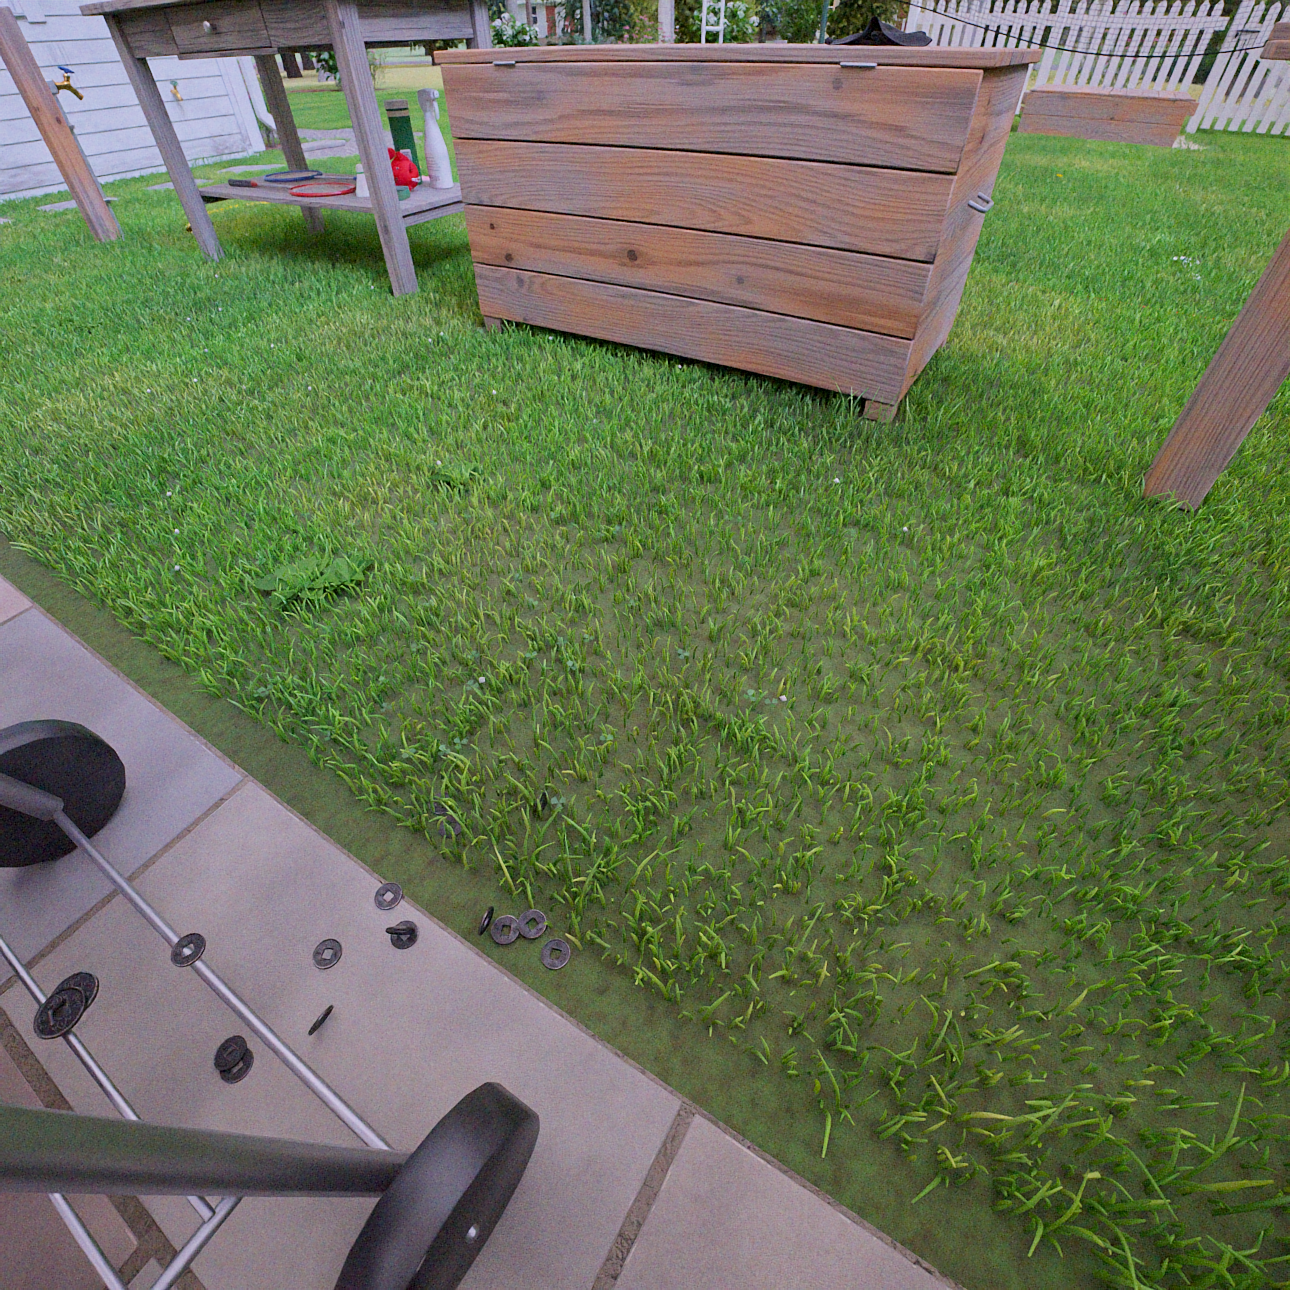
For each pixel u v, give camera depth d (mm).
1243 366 916
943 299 1316
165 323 1818
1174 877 593
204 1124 476
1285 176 3790
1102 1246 382
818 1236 429
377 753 713
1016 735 742
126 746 740
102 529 1038
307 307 1842
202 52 1878
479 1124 377
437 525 1061
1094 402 1354
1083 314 1830
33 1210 436
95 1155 220
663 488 1100
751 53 1027
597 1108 487
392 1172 370
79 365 1635
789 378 1354
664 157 1204
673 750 705
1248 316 888
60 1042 515
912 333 1168
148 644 865
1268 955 540
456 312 1814
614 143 1236
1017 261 2144
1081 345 1601
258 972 559
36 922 589
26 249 2654
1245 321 893
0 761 554
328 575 936
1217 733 729
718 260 1276
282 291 2038
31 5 3427
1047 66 5940
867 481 1120
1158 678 777
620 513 1038
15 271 2397
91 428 1328
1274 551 962
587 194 1332
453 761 708
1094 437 1264
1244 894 597
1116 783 676
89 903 603
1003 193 3221
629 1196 447
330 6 1464
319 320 1759
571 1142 471
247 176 3913
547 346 1588
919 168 1005
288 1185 301
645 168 1235
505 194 1433
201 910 599
